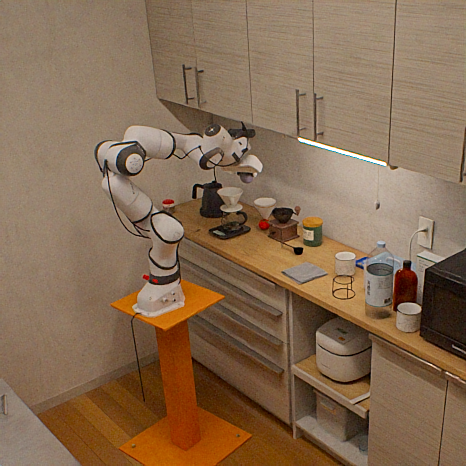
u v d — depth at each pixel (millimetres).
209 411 3417
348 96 2314
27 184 2960
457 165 2079
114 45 3008
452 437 2374
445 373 2241
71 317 3347
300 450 3157
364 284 2665
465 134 1968
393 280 2533
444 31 1951
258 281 2949
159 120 3296
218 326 3360
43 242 3106
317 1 2270
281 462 3086
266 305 2957
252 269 2897
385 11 2079
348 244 3053
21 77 2787
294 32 2400
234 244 3082
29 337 3229
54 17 2793
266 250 3022
